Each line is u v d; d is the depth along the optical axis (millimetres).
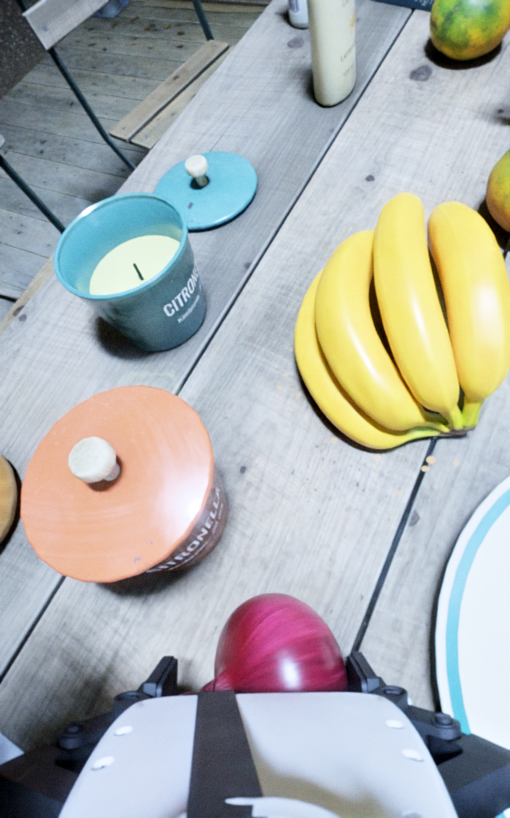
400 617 271
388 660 262
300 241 413
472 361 258
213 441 340
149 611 295
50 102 2020
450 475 302
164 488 231
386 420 283
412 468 308
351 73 476
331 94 476
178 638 285
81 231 348
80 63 2127
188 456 238
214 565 301
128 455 241
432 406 271
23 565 321
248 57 557
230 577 296
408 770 118
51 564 226
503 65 475
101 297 305
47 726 275
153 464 237
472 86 468
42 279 871
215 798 83
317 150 463
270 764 115
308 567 291
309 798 102
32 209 1711
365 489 307
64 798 134
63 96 2025
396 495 302
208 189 445
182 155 494
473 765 149
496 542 265
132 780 113
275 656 209
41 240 1625
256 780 90
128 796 107
